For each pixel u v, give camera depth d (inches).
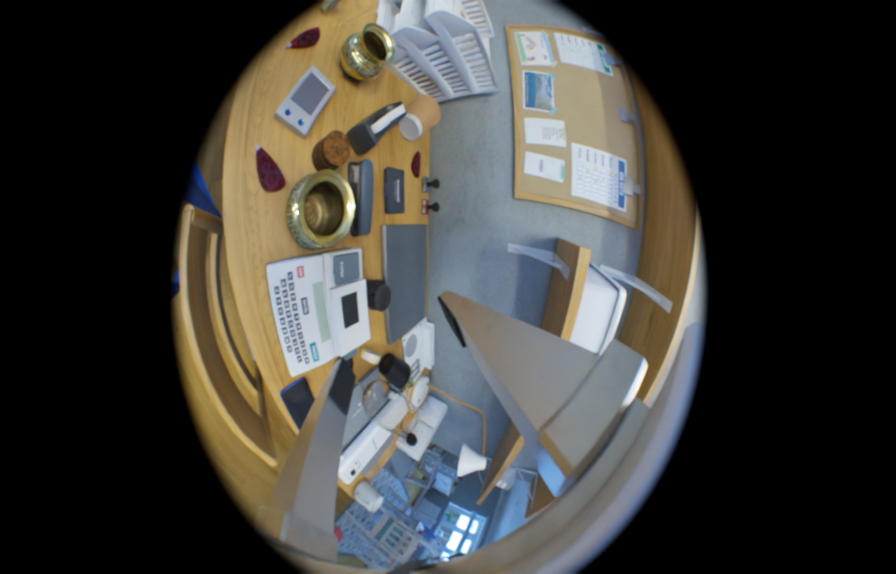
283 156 6.89
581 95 9.85
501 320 2.39
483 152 19.43
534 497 23.16
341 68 7.47
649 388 7.04
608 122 9.21
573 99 10.72
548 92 12.06
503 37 11.12
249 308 6.77
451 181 22.77
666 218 6.02
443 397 35.59
